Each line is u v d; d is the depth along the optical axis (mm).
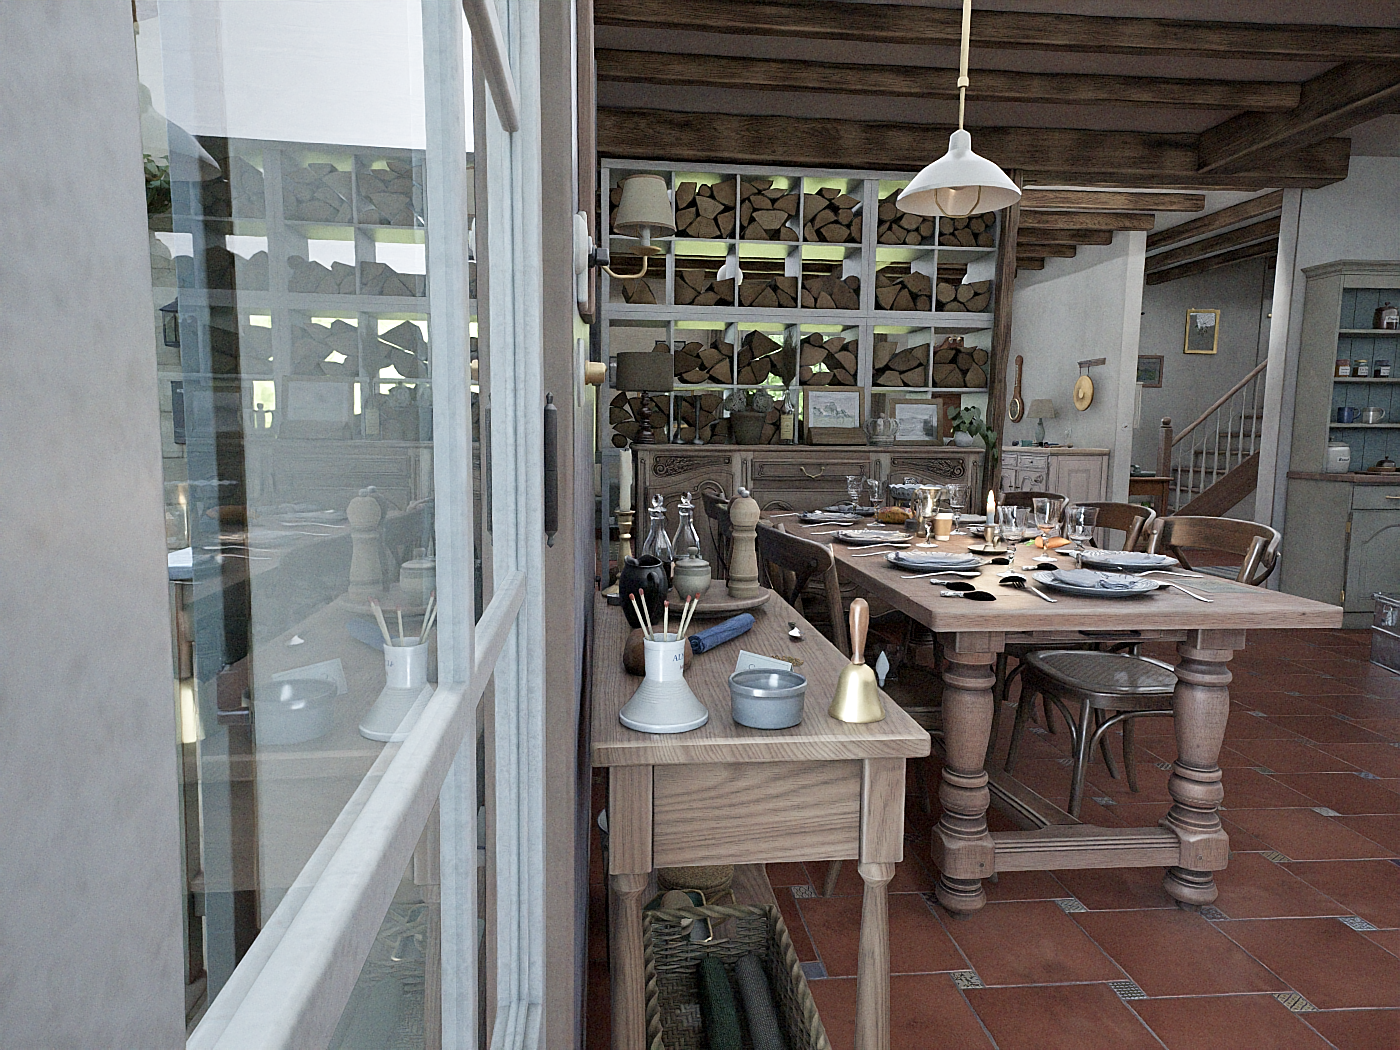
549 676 880
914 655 3893
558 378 850
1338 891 2282
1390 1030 1766
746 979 1395
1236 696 3926
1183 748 2134
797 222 5021
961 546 2854
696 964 1465
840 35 3561
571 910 911
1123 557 2512
